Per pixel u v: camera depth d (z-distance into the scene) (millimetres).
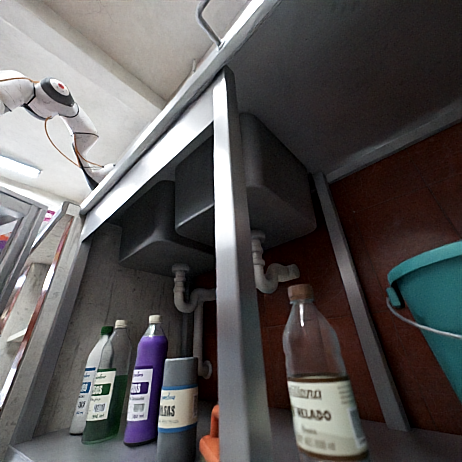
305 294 293
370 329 592
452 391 518
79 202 4419
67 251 879
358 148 762
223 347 255
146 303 1029
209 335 1050
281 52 506
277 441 465
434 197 648
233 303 266
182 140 530
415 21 480
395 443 442
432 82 589
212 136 690
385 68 550
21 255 632
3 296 582
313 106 621
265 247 851
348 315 695
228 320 263
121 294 965
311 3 442
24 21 1946
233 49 474
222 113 438
